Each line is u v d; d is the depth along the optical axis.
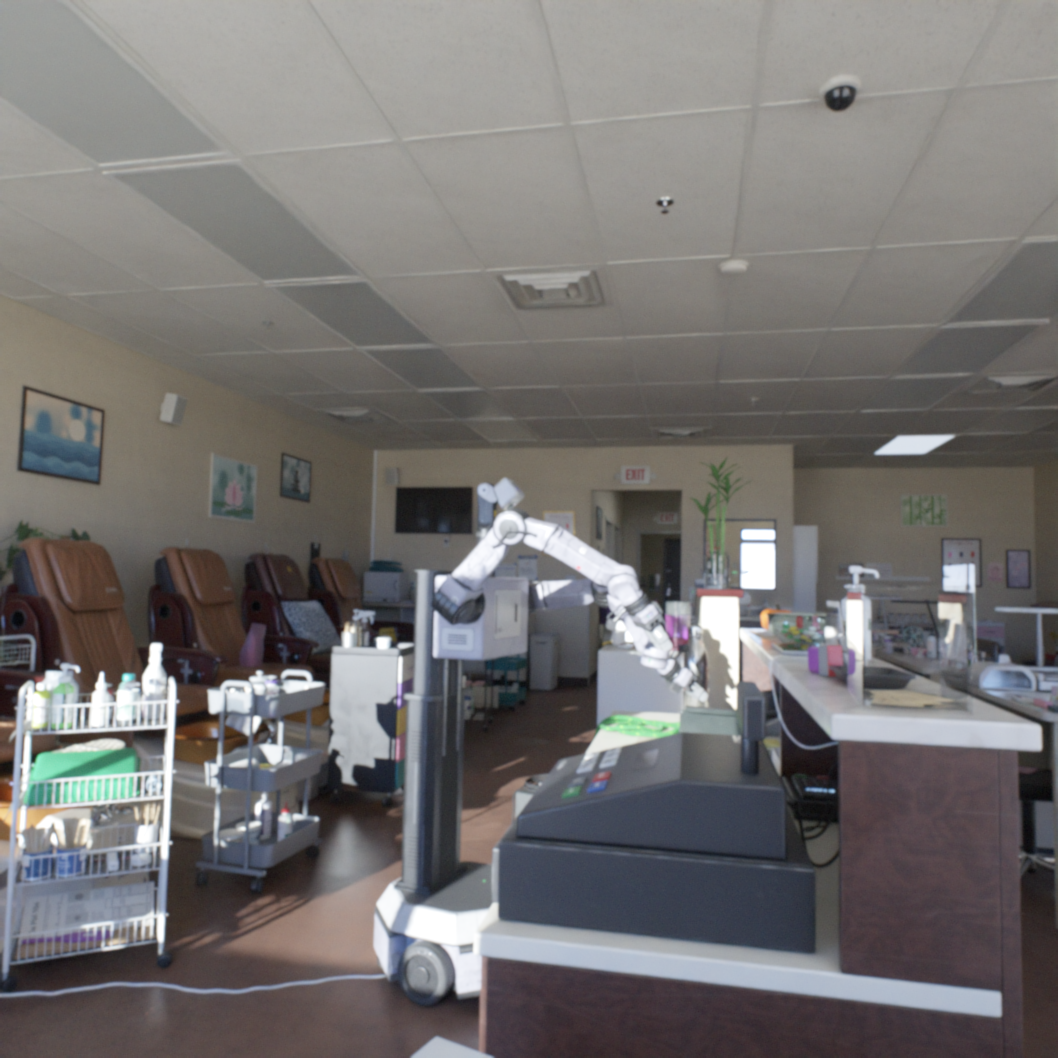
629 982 0.960
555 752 5.641
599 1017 0.964
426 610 2.509
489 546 2.221
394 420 7.966
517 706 7.652
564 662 9.263
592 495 9.479
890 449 9.035
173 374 6.064
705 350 5.360
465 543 9.598
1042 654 3.829
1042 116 2.639
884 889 0.911
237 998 2.285
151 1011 2.208
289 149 2.940
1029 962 2.609
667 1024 0.948
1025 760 3.661
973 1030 0.883
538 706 7.678
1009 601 10.089
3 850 2.626
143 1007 2.228
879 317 4.636
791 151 2.881
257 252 3.884
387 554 9.787
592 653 9.593
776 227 3.493
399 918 2.328
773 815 0.994
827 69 2.420
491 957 0.997
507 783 4.757
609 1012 0.962
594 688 9.052
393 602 9.468
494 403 7.113
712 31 2.264
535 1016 0.979
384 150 2.937
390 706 4.236
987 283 4.065
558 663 9.276
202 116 2.734
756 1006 0.930
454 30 2.279
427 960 2.270
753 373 5.926
